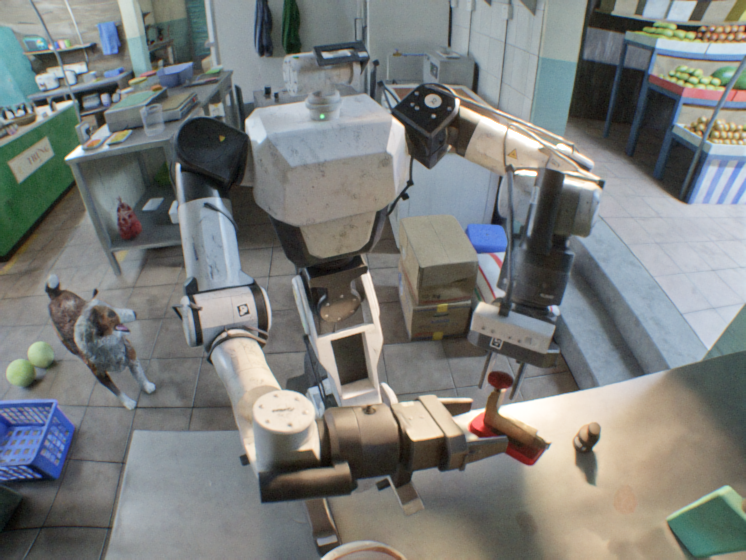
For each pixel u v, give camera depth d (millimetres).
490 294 1888
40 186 2978
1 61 3934
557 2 1573
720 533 445
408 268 1952
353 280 930
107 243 2276
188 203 597
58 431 1536
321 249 756
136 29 4311
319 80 579
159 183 2911
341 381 1004
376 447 420
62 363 1851
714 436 641
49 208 3161
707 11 3079
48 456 1430
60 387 1729
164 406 1704
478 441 445
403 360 1933
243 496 611
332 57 577
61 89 4328
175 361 1910
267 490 367
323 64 556
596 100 3942
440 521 581
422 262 1734
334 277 856
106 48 4351
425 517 588
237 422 484
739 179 2516
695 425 665
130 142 1913
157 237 2378
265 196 655
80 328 1297
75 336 1353
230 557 526
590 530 540
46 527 1213
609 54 3574
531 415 727
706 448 623
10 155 2589
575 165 601
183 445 677
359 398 970
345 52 597
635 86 3821
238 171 664
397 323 2118
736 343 862
